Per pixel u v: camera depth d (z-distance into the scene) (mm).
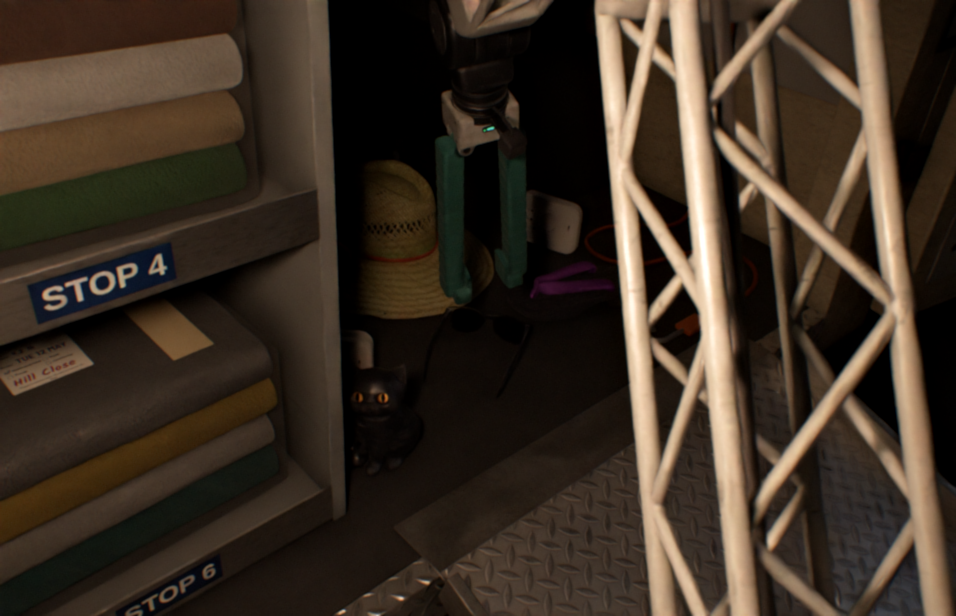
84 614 866
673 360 422
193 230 717
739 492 331
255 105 821
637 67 394
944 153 1303
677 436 380
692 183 343
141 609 879
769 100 443
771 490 336
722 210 380
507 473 1111
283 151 810
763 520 367
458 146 1001
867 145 364
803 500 428
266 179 841
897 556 368
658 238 383
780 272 438
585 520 1075
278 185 833
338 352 904
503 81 948
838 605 1099
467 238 1591
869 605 390
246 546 944
